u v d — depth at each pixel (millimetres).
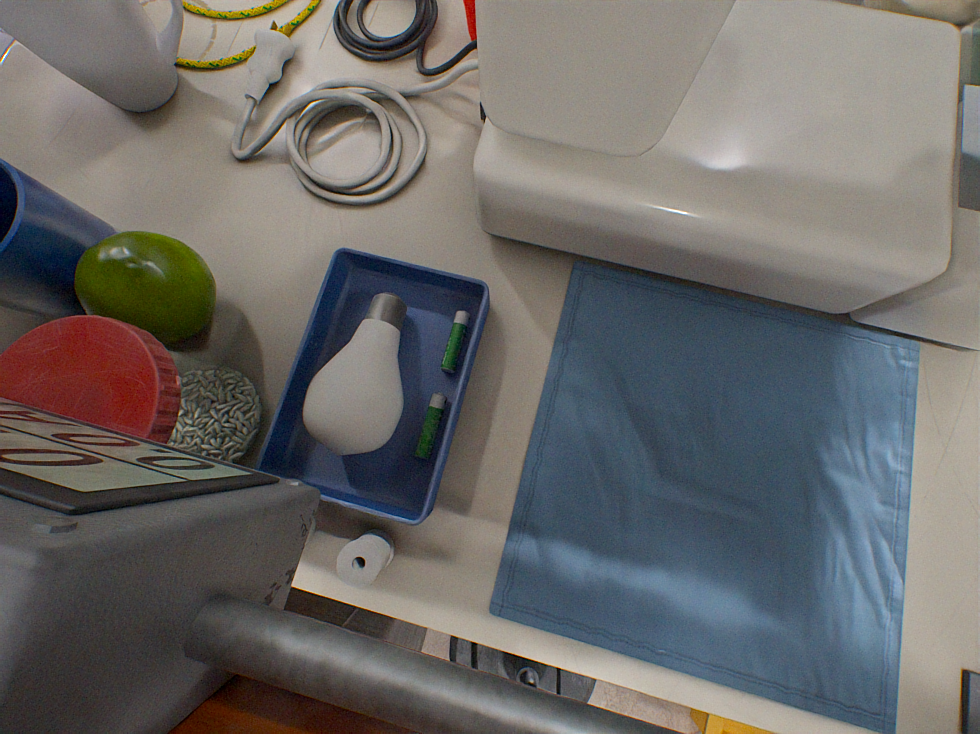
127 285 233
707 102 232
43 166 329
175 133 334
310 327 268
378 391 234
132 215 319
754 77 235
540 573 261
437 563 264
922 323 258
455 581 262
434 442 271
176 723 112
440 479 267
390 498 269
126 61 294
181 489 112
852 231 215
